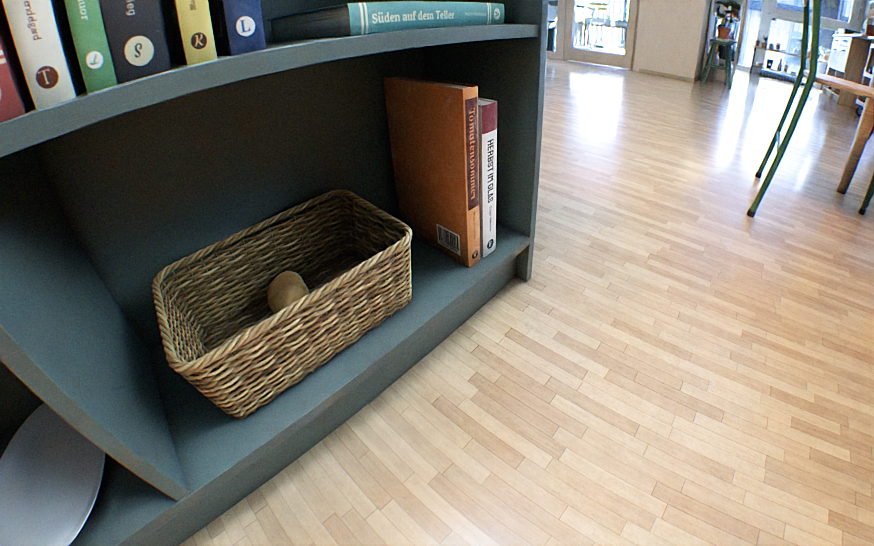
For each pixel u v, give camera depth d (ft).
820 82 2.341
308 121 1.705
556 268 2.516
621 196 3.479
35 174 0.687
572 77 9.709
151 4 0.536
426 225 2.066
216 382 0.898
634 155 4.477
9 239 0.458
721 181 3.813
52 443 0.678
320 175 1.858
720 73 11.320
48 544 0.413
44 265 0.591
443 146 1.701
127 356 0.920
